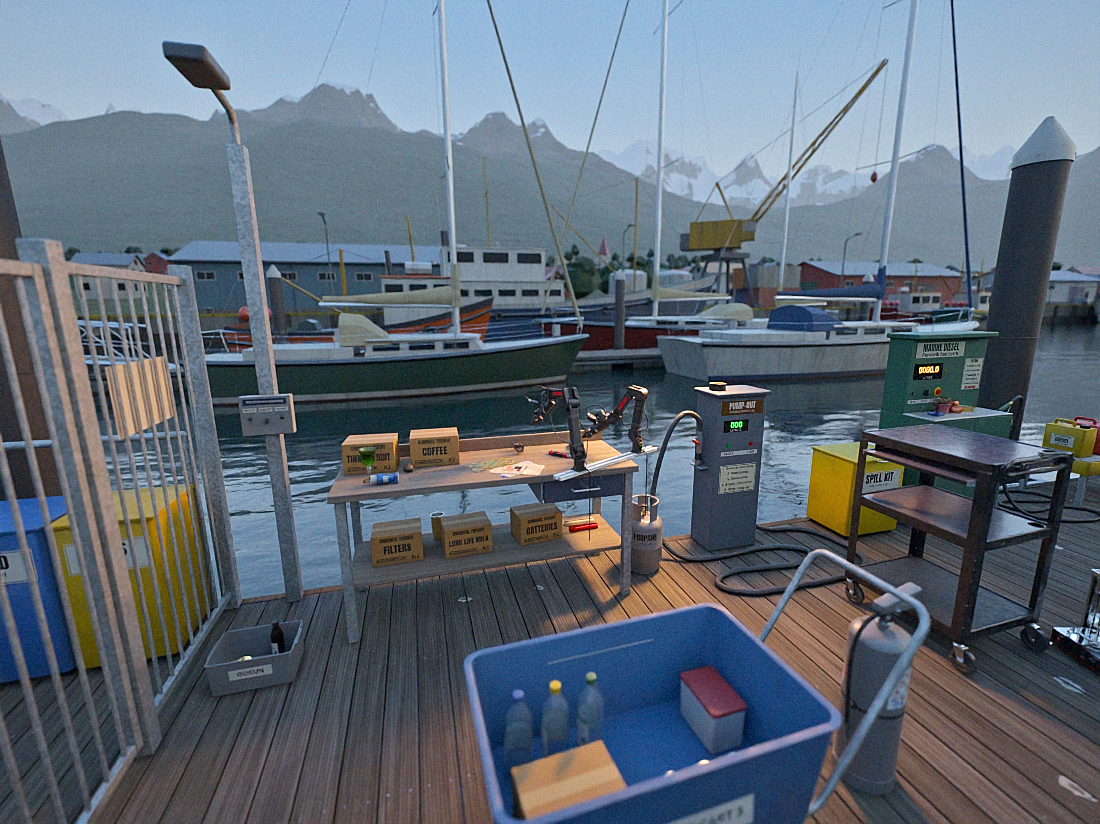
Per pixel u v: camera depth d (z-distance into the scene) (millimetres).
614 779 1356
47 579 2319
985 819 1724
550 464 2940
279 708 2233
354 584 2643
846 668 1837
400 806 1788
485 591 3139
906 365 3891
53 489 2960
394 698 2284
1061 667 2439
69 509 1679
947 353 3945
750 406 3463
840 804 1780
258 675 2332
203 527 2684
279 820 1743
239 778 1900
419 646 2634
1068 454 2360
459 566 2812
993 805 1771
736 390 3488
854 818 1731
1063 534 3838
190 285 2629
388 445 2790
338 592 3144
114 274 2003
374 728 2121
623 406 3073
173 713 2210
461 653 2577
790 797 1363
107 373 1967
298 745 2042
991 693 2280
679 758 1619
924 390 3952
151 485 2191
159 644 2503
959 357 3991
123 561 1896
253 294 2670
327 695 2305
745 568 3320
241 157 2537
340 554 2557
